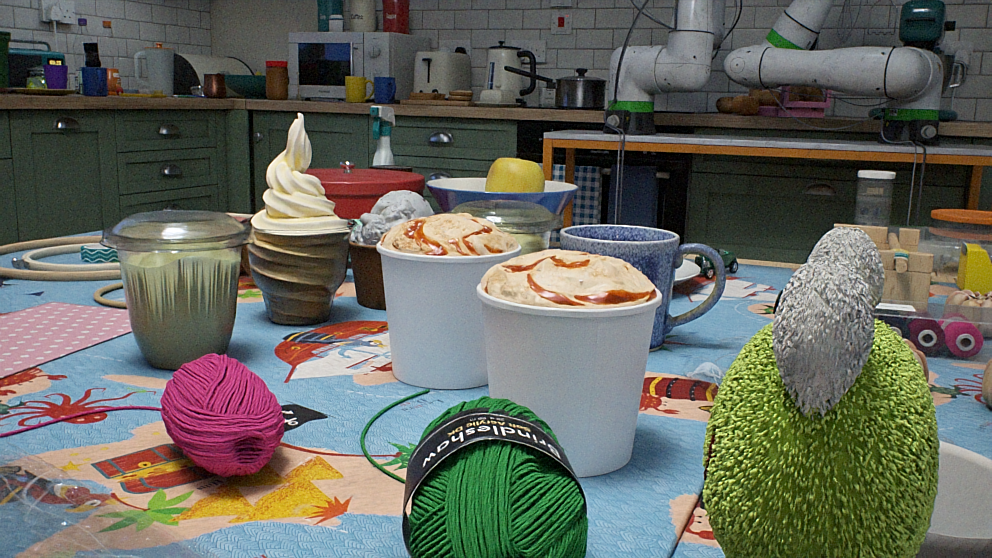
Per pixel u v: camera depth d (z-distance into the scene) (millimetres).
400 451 496
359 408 562
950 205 2653
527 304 447
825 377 171
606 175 3005
